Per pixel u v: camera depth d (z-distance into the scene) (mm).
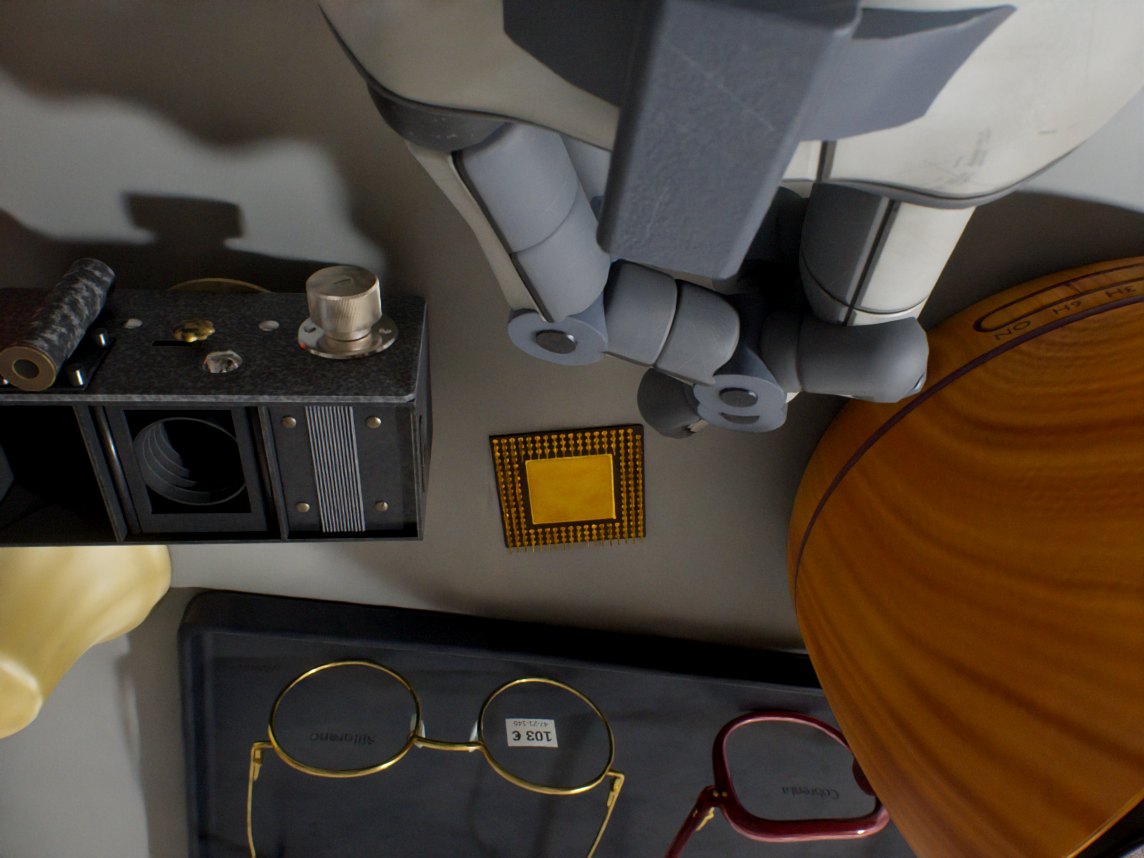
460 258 235
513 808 388
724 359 153
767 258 161
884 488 219
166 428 216
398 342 209
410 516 216
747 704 350
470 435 271
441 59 91
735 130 70
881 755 217
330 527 216
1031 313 216
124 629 303
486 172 116
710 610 323
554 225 128
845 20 60
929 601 199
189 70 205
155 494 224
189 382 192
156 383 192
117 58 203
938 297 248
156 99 208
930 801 201
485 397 262
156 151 215
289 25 200
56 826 387
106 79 205
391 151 217
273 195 223
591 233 137
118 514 209
